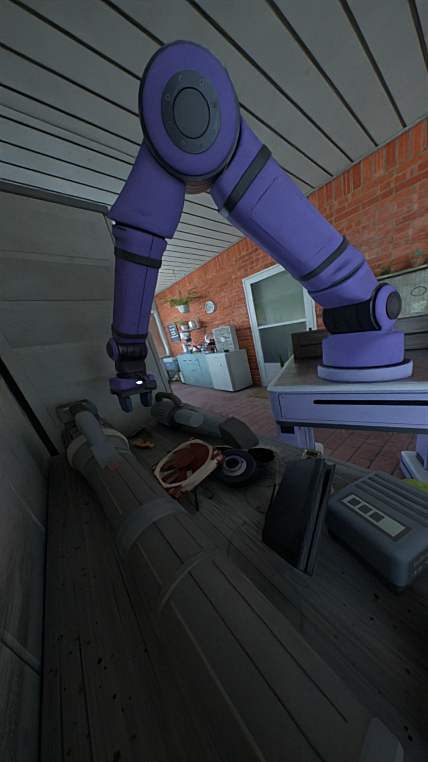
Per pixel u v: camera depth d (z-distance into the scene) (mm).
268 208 287
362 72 1030
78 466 382
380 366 442
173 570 165
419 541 179
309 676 109
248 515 298
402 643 163
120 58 853
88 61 848
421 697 139
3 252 510
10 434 392
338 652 163
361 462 1261
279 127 1247
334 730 93
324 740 90
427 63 1041
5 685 144
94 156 1252
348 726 94
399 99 1189
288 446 457
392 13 843
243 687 107
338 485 328
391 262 1633
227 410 2510
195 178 255
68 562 269
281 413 536
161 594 154
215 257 3037
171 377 5400
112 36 791
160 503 238
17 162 1218
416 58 1007
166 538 192
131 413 743
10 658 158
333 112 1206
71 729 147
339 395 455
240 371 3247
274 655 116
